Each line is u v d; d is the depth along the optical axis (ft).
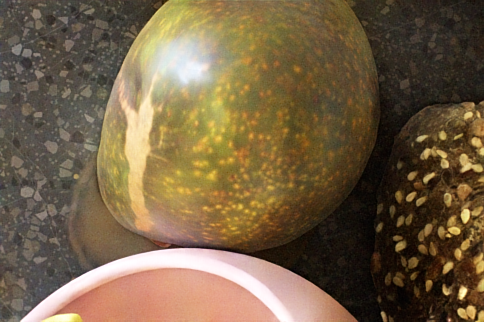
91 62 1.142
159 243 1.068
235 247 0.979
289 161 0.887
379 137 1.186
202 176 0.902
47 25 1.137
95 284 0.938
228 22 0.891
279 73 0.870
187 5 0.928
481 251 1.065
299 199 0.916
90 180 1.133
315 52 0.883
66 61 1.138
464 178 1.087
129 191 0.977
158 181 0.935
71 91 1.137
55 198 1.126
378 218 1.140
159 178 0.932
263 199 0.908
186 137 0.892
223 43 0.882
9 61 1.128
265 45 0.874
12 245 1.116
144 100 0.924
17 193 1.120
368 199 1.179
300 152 0.886
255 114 0.870
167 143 0.907
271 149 0.881
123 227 1.134
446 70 1.204
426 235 1.088
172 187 0.926
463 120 1.125
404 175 1.117
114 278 0.943
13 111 1.126
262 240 0.962
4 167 1.120
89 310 1.048
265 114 0.870
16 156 1.123
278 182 0.897
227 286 1.063
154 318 1.073
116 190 1.014
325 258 1.167
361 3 1.194
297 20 0.892
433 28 1.205
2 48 1.128
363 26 1.192
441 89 1.201
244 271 0.915
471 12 1.213
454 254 1.073
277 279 0.924
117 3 1.151
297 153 0.885
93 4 1.146
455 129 1.115
